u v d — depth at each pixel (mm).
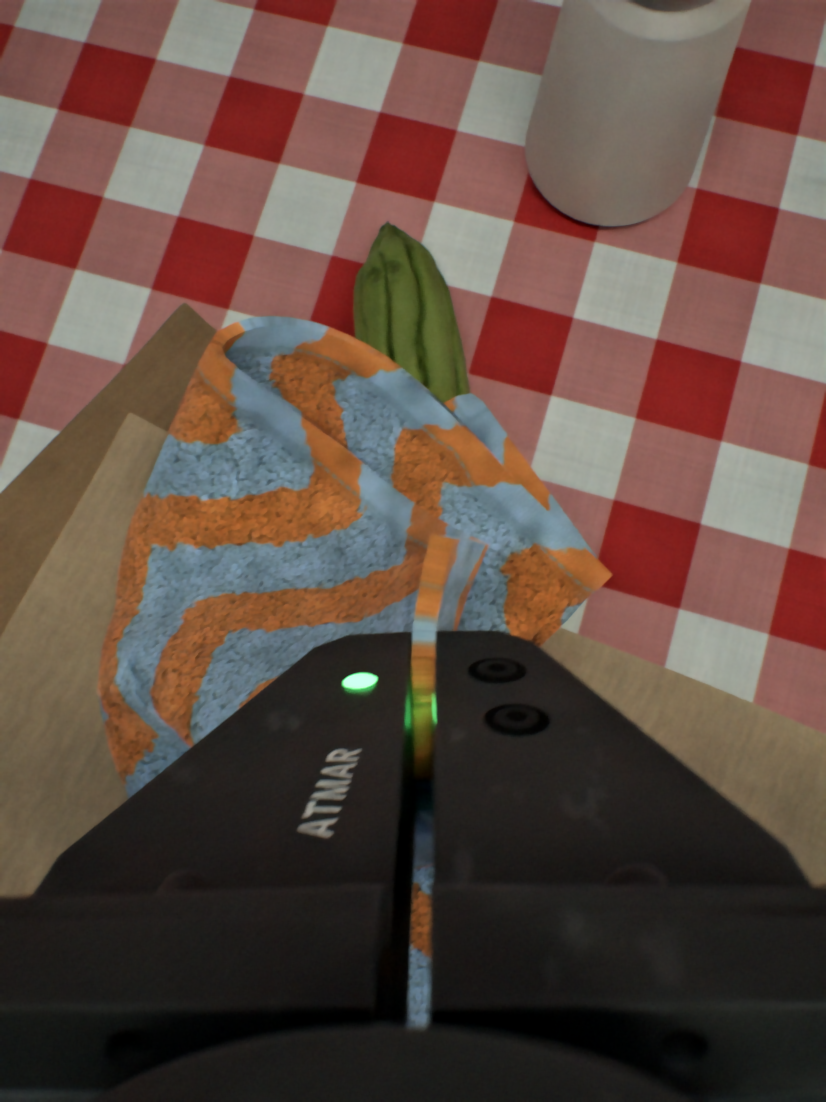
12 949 66
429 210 301
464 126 305
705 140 300
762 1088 60
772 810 256
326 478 240
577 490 282
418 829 139
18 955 65
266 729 112
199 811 95
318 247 300
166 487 244
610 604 275
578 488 282
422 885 240
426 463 234
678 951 63
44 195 309
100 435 292
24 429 294
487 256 297
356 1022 59
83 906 71
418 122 306
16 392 297
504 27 311
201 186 306
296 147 307
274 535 242
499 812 92
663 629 273
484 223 299
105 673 238
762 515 278
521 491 226
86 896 72
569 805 93
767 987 59
